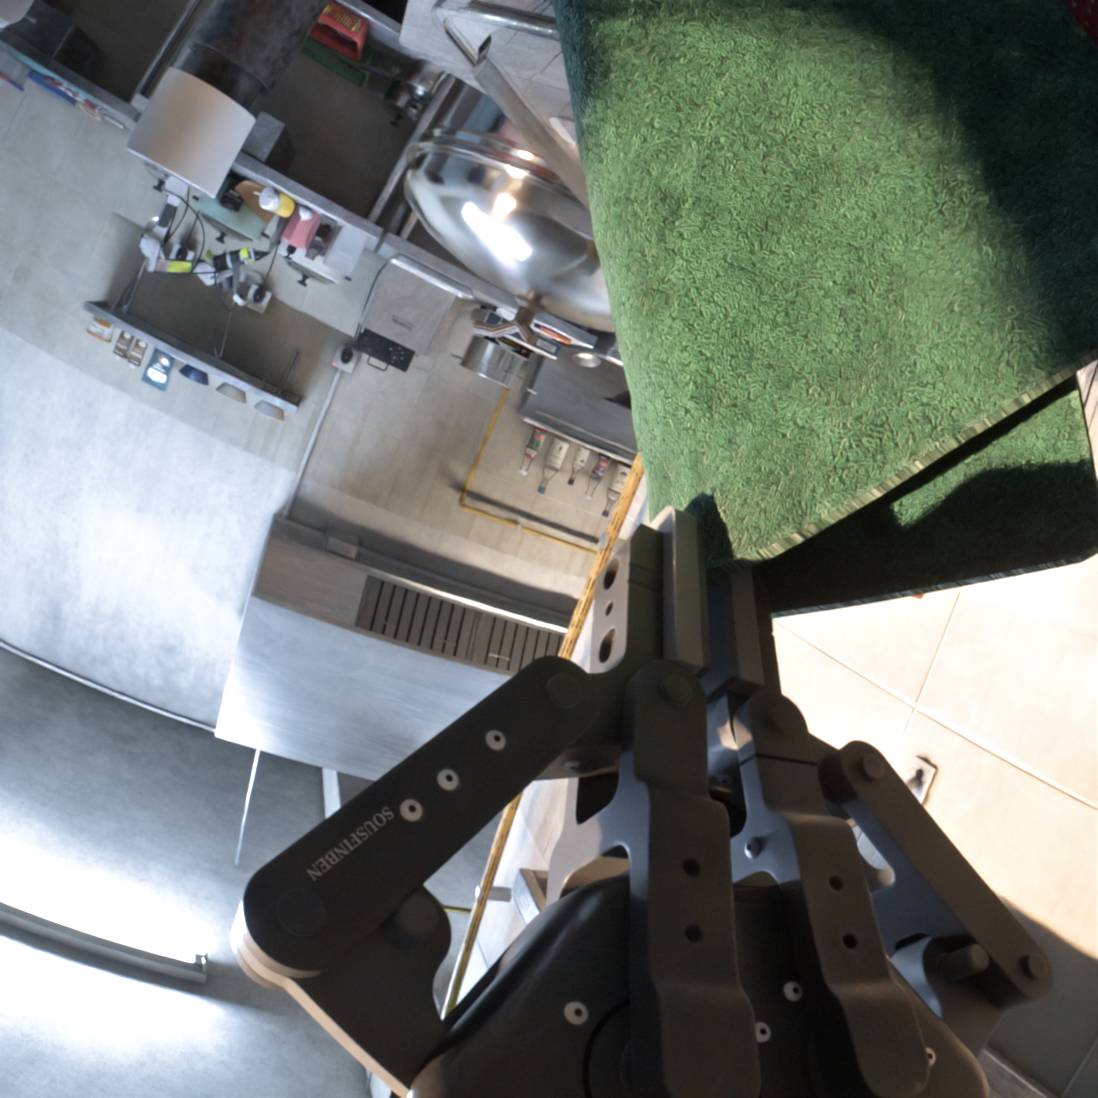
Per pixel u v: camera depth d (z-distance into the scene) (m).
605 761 0.102
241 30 1.135
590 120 0.158
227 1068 0.876
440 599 2.729
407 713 1.971
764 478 0.143
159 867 1.352
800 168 0.157
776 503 0.139
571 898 0.075
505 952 0.072
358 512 2.650
